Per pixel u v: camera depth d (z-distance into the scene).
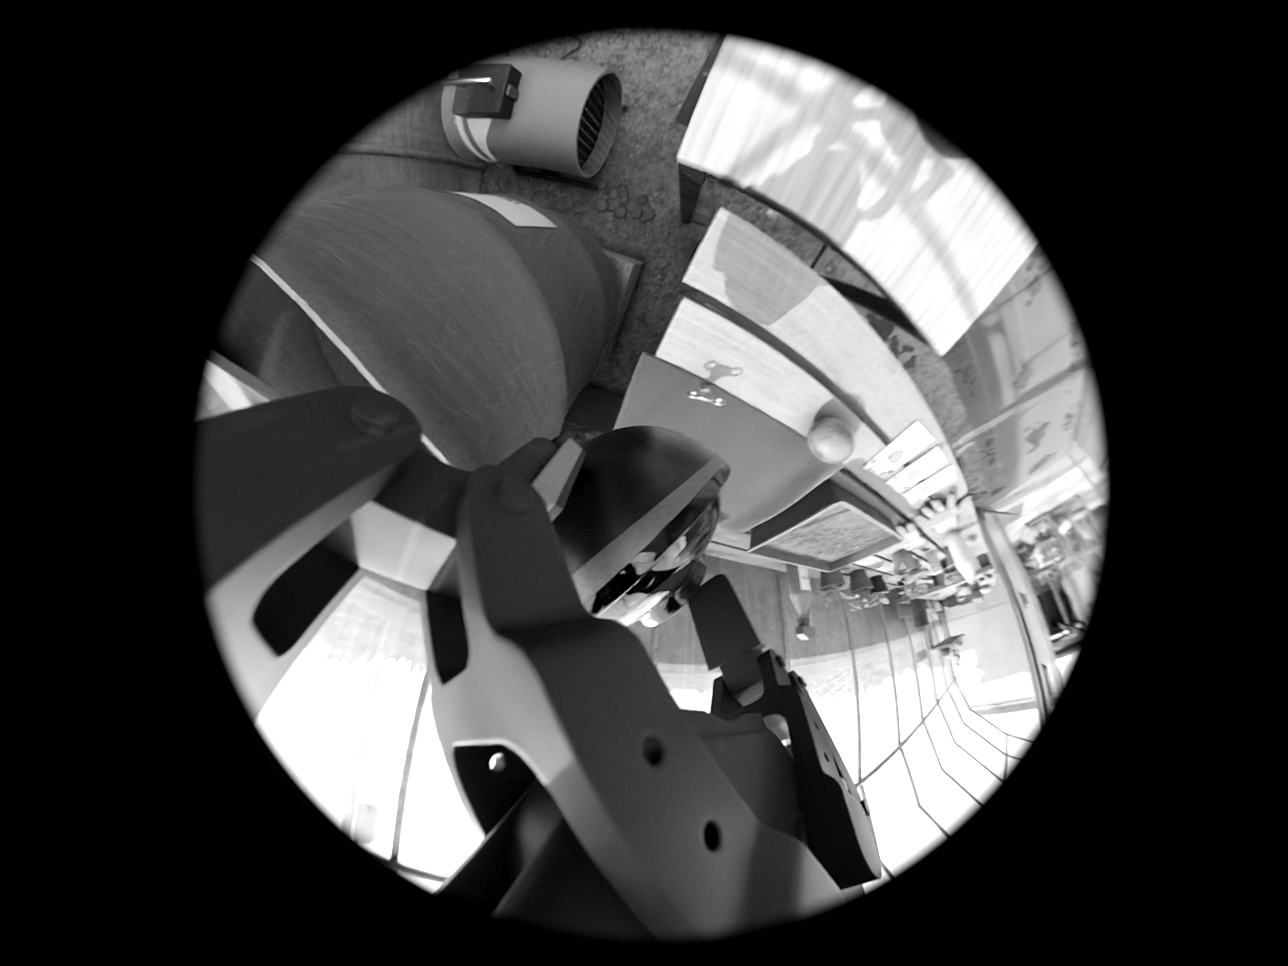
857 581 0.673
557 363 0.295
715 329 0.205
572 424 0.869
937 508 0.332
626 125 0.266
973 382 0.576
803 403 0.253
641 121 0.256
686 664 0.612
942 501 0.341
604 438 0.086
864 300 0.301
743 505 0.437
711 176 0.133
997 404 0.579
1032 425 0.519
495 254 0.166
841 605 0.995
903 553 0.532
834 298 0.153
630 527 0.062
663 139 0.298
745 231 0.129
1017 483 0.888
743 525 0.479
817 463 0.322
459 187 0.343
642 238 0.555
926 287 0.135
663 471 0.072
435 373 0.130
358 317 0.069
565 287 0.284
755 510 0.440
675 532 0.064
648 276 0.658
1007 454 0.754
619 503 0.065
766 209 0.424
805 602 0.548
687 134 0.091
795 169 0.098
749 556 0.640
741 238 0.134
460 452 0.156
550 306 0.256
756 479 0.374
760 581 0.880
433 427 0.129
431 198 0.106
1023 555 1.689
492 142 0.179
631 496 0.066
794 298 0.165
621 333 0.841
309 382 0.199
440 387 0.137
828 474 0.331
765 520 0.446
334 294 0.053
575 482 0.070
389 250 0.079
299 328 0.136
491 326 0.174
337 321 0.058
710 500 0.072
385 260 0.078
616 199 0.454
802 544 0.471
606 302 0.454
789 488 0.373
